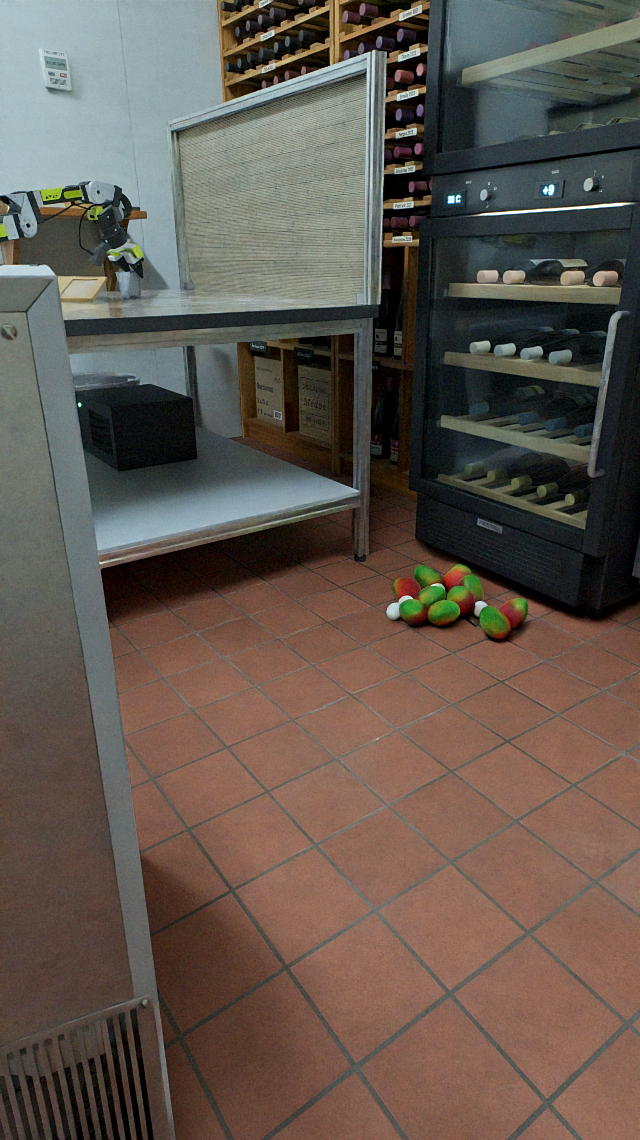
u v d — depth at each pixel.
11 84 2.714
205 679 1.587
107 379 3.155
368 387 1.993
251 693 1.535
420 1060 0.843
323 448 3.121
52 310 0.423
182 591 2.006
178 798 1.241
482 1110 0.796
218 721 1.444
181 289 2.785
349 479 3.005
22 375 0.430
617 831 1.168
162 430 2.335
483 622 1.721
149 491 2.102
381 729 1.416
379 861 1.110
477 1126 0.782
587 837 1.156
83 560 0.483
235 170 2.335
